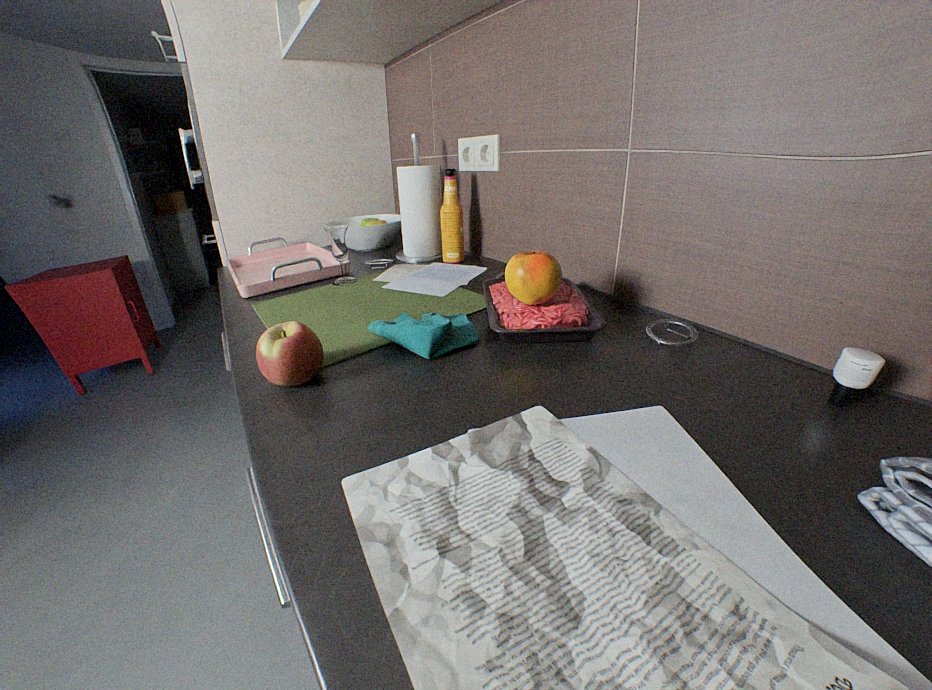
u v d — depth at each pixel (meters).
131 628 0.796
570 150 0.632
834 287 0.368
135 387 1.897
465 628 0.182
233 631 0.802
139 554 0.977
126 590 0.878
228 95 0.842
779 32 0.339
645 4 0.437
